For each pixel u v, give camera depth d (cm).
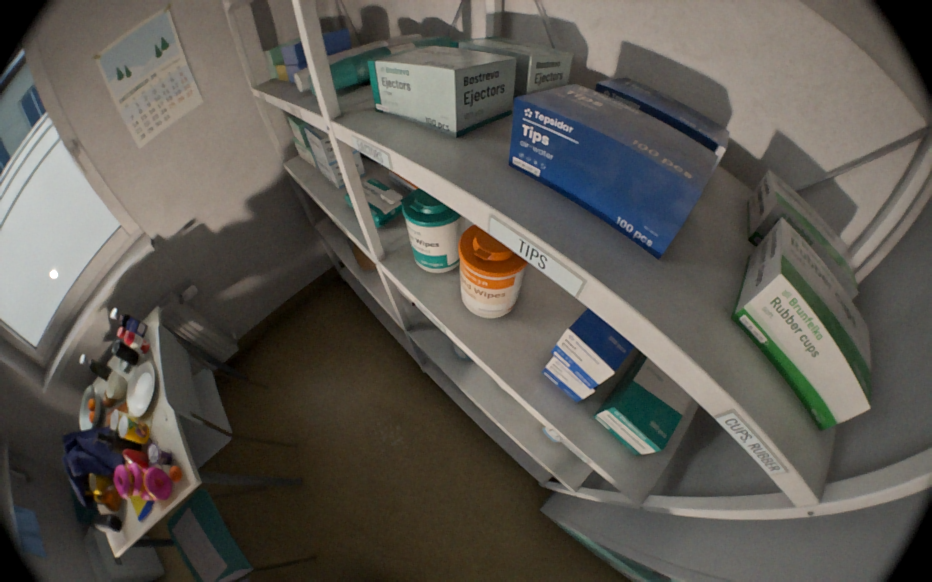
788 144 19.9
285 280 146.4
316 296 168.2
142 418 54.6
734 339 16.6
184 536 54.0
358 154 80.3
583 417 47.5
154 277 82.0
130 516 34.0
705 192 26.8
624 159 17.8
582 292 21.5
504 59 26.8
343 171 46.0
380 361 145.9
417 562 93.1
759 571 9.8
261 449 118.0
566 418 47.7
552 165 23.3
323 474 114.1
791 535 9.5
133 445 45.7
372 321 158.5
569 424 47.0
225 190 91.3
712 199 26.1
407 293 64.2
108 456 41.1
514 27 41.6
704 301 18.5
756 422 12.9
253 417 127.0
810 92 11.7
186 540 53.2
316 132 71.3
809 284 11.5
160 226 74.5
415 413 131.7
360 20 65.9
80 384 55.8
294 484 104.6
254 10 49.3
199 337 109.7
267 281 137.0
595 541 48.0
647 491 38.7
